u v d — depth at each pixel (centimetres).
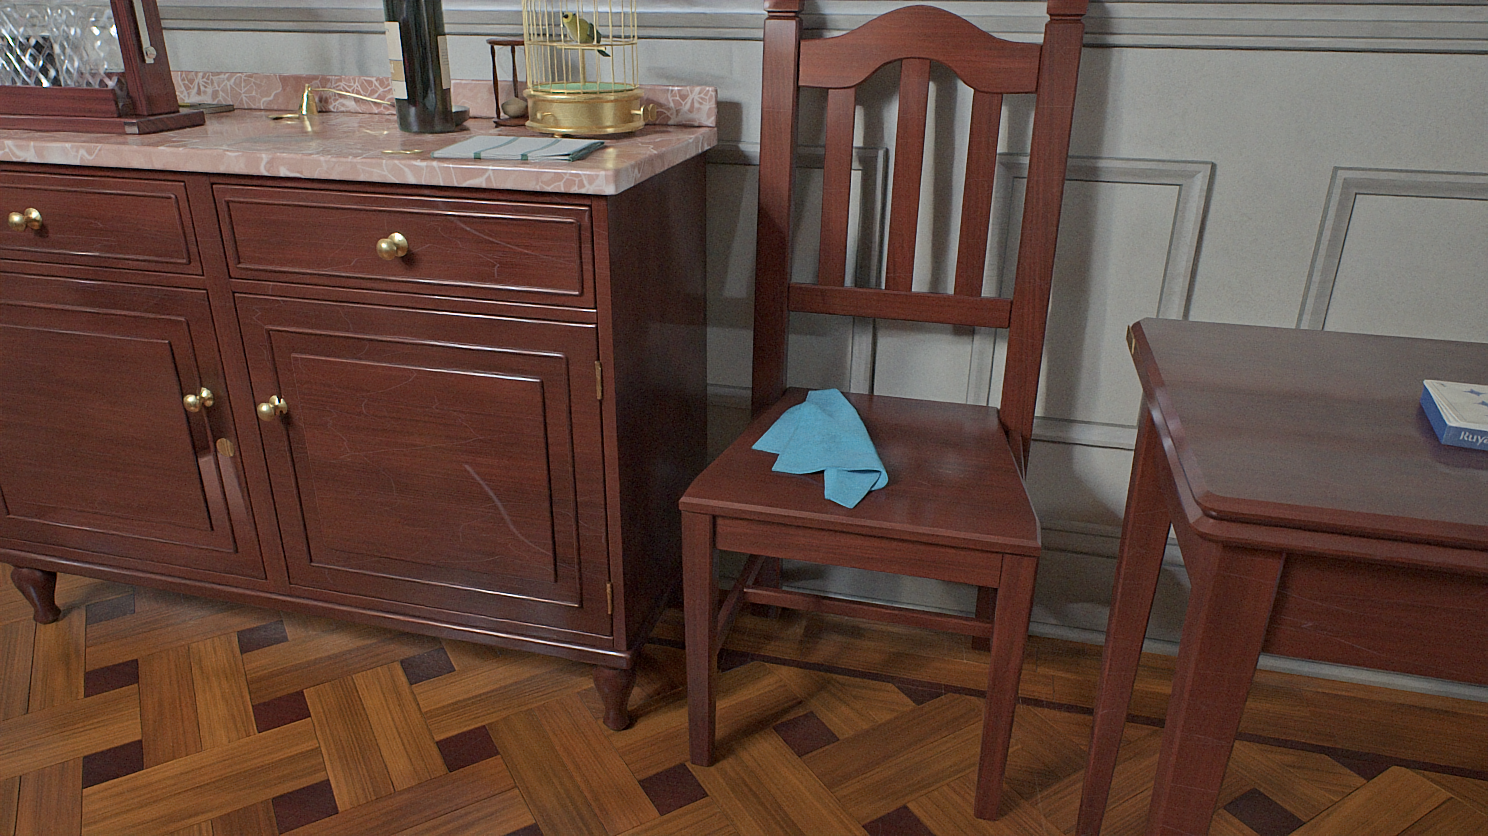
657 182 135.2
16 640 172.8
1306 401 82.2
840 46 143.3
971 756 148.1
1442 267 141.4
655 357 142.2
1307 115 138.5
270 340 137.9
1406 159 137.5
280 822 135.3
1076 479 166.9
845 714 156.6
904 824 135.8
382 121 156.8
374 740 150.3
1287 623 71.1
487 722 154.2
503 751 148.3
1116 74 142.5
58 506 160.5
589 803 139.1
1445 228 139.5
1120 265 152.2
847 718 155.7
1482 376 88.1
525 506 137.2
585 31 137.9
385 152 125.4
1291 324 149.3
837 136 147.7
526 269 124.0
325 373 137.1
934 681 164.4
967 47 139.2
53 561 165.8
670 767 145.6
